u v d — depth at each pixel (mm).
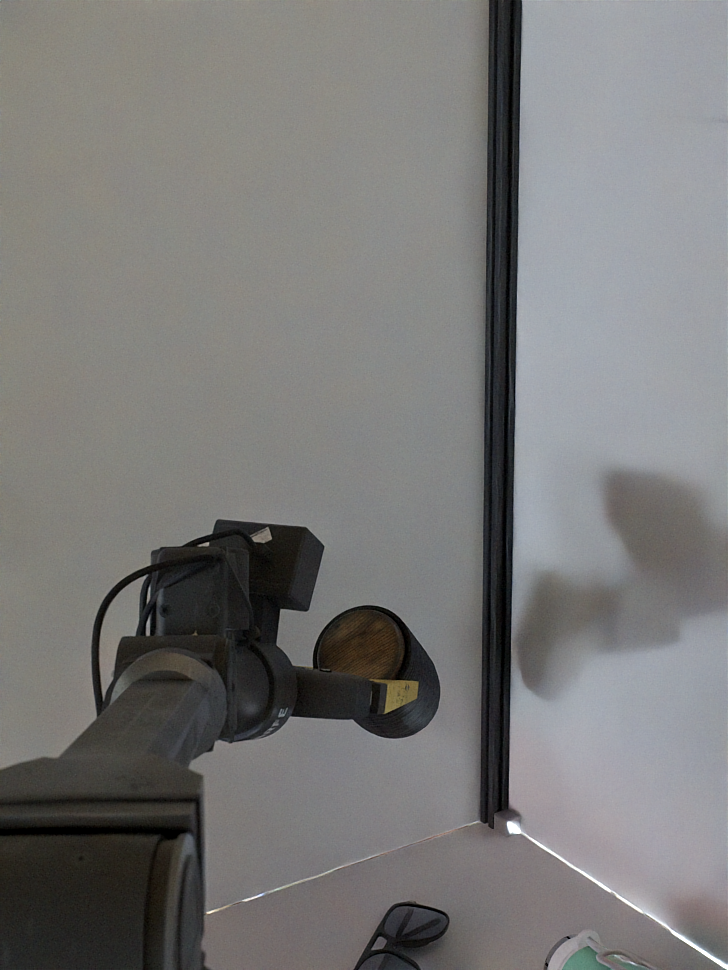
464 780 1165
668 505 945
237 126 921
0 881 357
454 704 1141
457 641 1129
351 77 963
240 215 935
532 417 1070
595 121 958
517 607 1123
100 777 419
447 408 1073
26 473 885
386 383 1034
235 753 1024
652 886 1017
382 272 1012
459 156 1031
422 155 1011
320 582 1037
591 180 970
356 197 986
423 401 1058
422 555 1089
